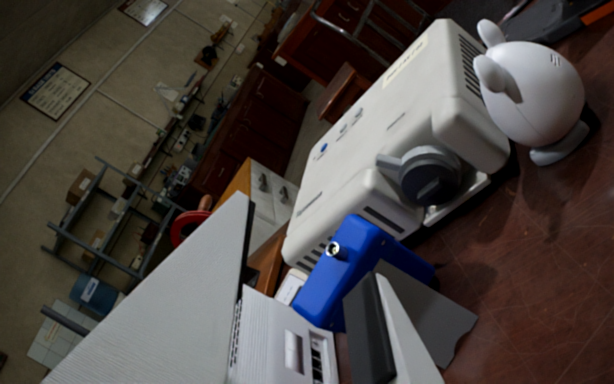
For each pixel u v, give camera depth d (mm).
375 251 367
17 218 4059
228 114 5324
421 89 486
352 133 605
